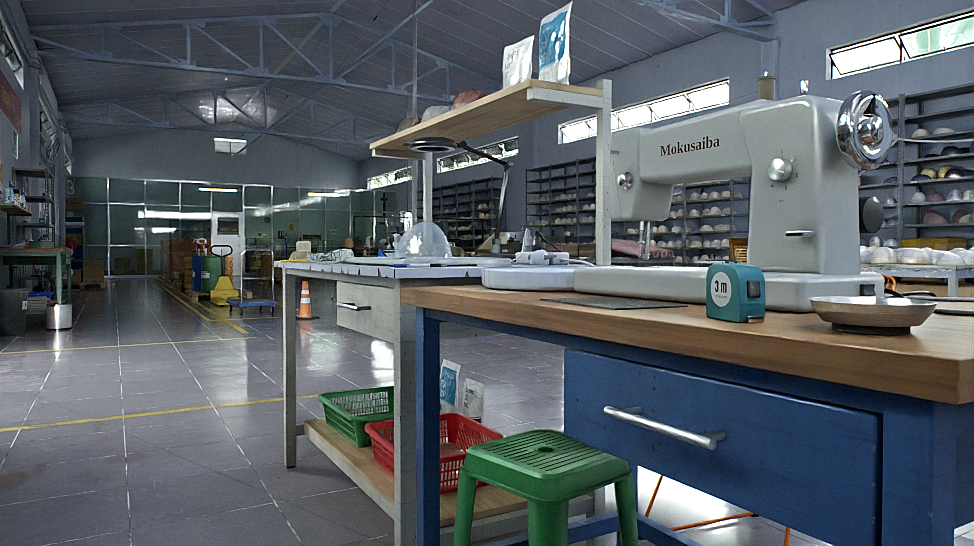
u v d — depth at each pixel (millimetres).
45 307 7342
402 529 1520
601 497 1815
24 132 10522
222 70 12820
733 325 707
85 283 14603
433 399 1409
